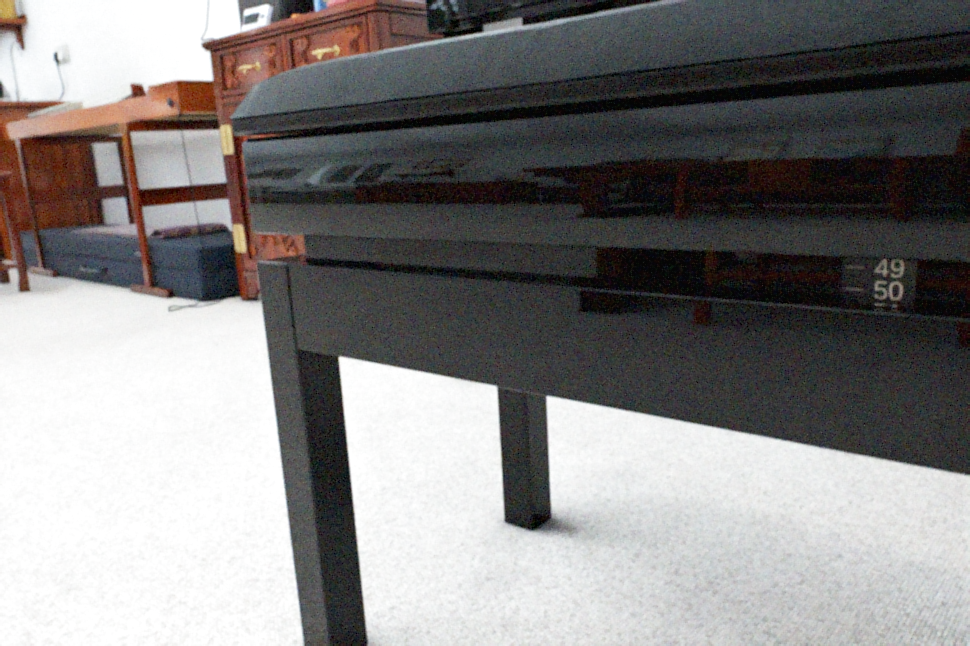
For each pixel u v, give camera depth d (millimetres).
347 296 545
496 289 457
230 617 746
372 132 495
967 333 308
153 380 1591
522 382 459
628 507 923
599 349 420
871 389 335
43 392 1549
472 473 1045
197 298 2472
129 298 2611
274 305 603
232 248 2492
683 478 993
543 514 891
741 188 353
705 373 383
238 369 1638
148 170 3477
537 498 878
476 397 1364
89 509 1002
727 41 343
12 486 1090
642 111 376
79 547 902
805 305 347
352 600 668
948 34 289
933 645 649
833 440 350
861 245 326
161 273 2608
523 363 456
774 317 356
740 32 340
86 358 1810
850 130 319
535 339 446
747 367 369
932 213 307
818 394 350
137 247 2692
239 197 2323
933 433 323
